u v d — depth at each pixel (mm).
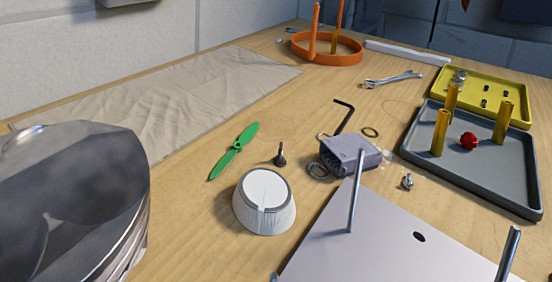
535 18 1065
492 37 1198
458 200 317
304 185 324
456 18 1266
